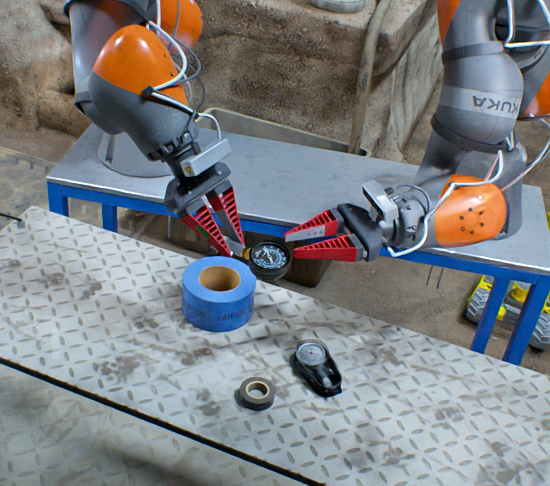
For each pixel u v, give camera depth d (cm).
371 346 145.0
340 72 301.2
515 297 280.1
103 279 153.2
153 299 149.8
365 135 320.7
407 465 123.1
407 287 298.9
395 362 142.1
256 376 135.7
